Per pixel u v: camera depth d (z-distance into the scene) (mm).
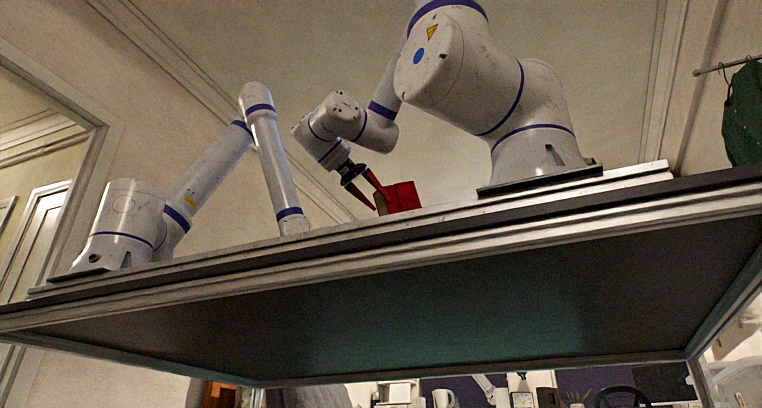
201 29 2636
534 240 704
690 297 1078
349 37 2696
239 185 3220
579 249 824
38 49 2055
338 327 1309
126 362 1593
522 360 1778
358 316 1208
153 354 1641
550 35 2690
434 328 1325
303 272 849
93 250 1142
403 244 791
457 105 766
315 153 1343
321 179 4079
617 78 3000
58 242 1994
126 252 1174
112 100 2366
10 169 3273
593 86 3065
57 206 2814
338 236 857
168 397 2342
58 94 2101
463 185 4183
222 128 3163
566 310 1170
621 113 3308
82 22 2290
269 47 2757
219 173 1587
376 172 3984
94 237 1171
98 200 2186
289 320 1241
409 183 1444
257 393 2188
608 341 1491
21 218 2873
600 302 1111
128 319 1225
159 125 2633
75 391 1925
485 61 747
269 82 3017
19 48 1979
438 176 4047
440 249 759
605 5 2510
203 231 2803
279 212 1428
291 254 867
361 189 4236
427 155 3764
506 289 1020
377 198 1445
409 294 1047
